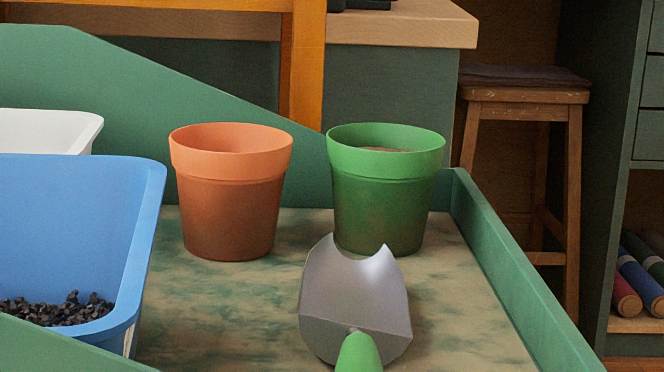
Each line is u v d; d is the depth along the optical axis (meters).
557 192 2.744
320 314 0.645
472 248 0.796
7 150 0.800
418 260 0.770
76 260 0.620
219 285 0.706
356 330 0.563
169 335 0.628
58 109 0.835
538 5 2.754
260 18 1.331
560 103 2.365
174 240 0.785
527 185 2.903
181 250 0.766
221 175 0.717
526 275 0.648
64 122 0.798
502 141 2.859
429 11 1.405
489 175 2.886
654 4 2.198
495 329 0.660
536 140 2.669
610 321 2.447
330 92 1.377
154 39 1.339
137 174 0.608
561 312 0.596
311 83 0.969
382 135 0.819
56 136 0.799
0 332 0.357
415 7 1.439
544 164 2.690
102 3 0.963
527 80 2.397
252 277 0.722
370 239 0.765
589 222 2.486
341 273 0.702
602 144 2.410
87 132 0.745
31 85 0.827
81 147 0.706
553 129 2.794
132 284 0.433
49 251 0.617
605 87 2.400
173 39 1.341
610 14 2.380
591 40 2.506
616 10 2.342
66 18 1.314
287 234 0.810
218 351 0.611
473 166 2.875
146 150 0.850
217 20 1.328
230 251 0.743
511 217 2.749
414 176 0.747
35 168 0.606
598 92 2.447
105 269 0.623
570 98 2.362
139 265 0.454
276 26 1.336
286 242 0.793
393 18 1.344
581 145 2.408
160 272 0.723
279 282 0.716
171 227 0.812
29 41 0.817
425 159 0.746
